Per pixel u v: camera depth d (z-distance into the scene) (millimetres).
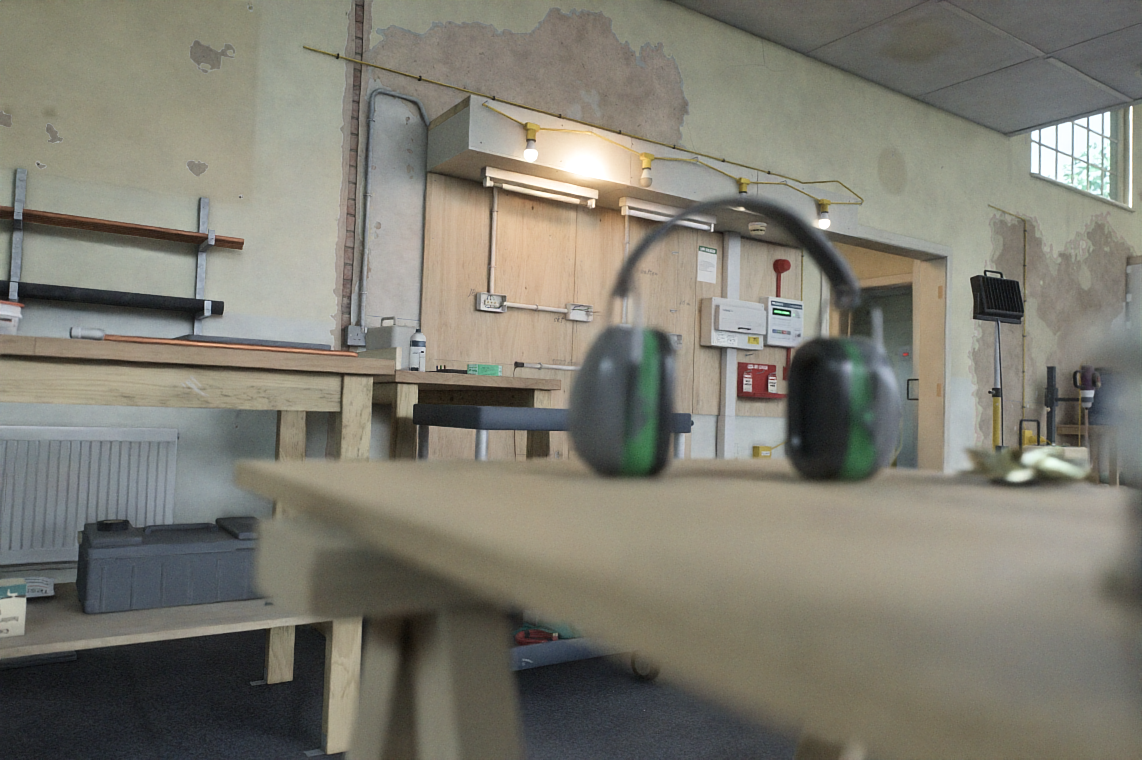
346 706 1874
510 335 4164
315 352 1837
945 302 6310
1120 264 7959
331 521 429
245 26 3494
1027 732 132
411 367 2864
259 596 1964
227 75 3451
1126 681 155
